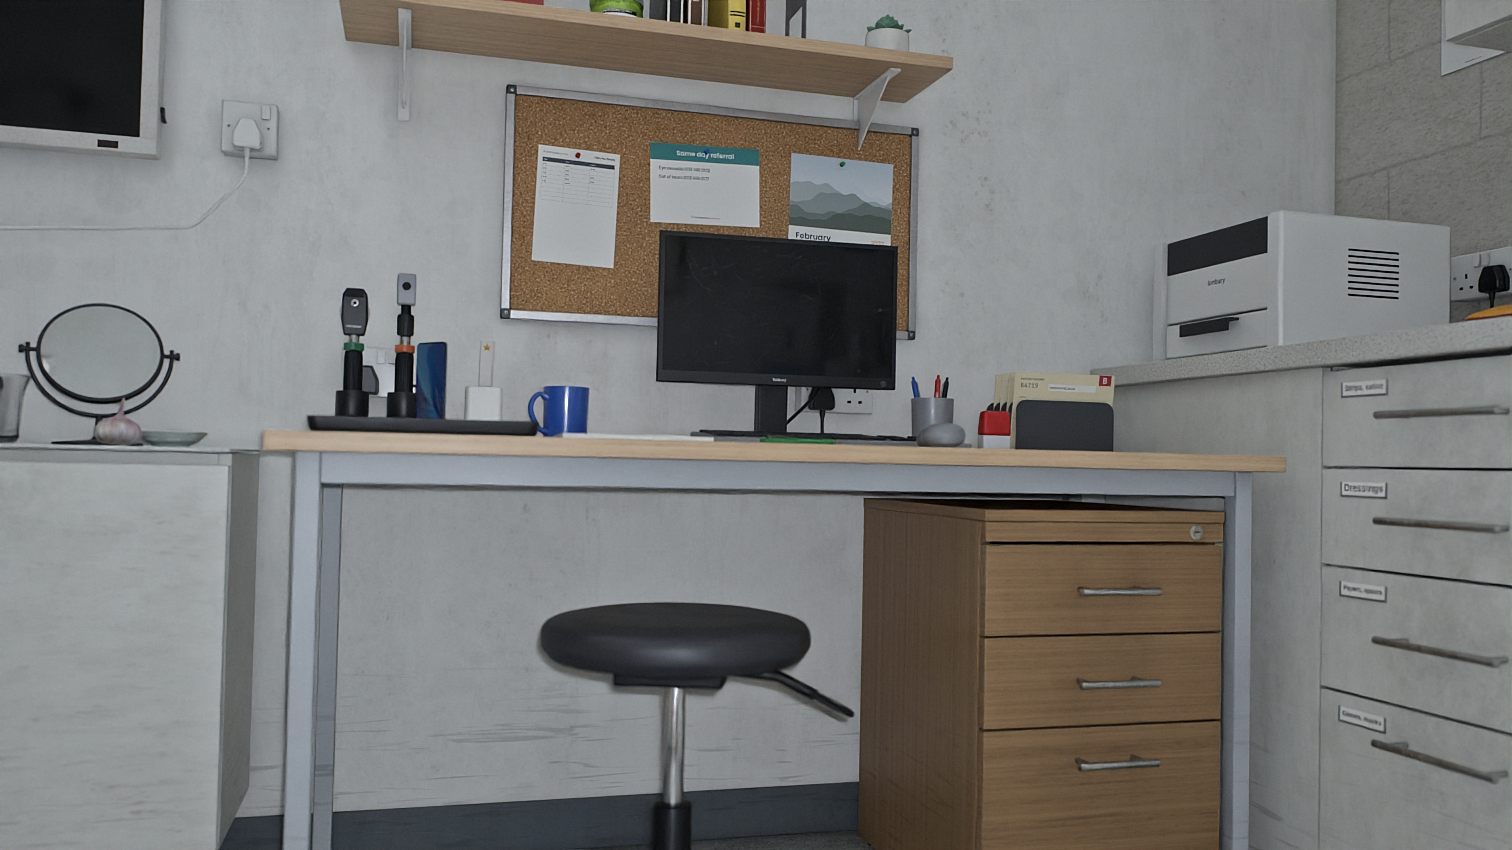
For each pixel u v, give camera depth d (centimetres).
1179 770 186.7
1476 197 228.6
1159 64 252.2
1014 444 221.5
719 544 223.3
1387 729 172.5
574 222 215.6
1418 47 243.0
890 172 233.0
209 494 166.3
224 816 171.9
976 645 179.9
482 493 211.4
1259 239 212.2
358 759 204.7
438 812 207.3
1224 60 256.8
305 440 146.9
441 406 185.9
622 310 217.8
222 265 200.3
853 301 215.0
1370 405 177.3
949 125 238.3
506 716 211.8
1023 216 242.5
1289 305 205.6
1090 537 183.1
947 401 221.7
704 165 222.6
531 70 215.3
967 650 182.7
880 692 215.7
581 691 215.6
